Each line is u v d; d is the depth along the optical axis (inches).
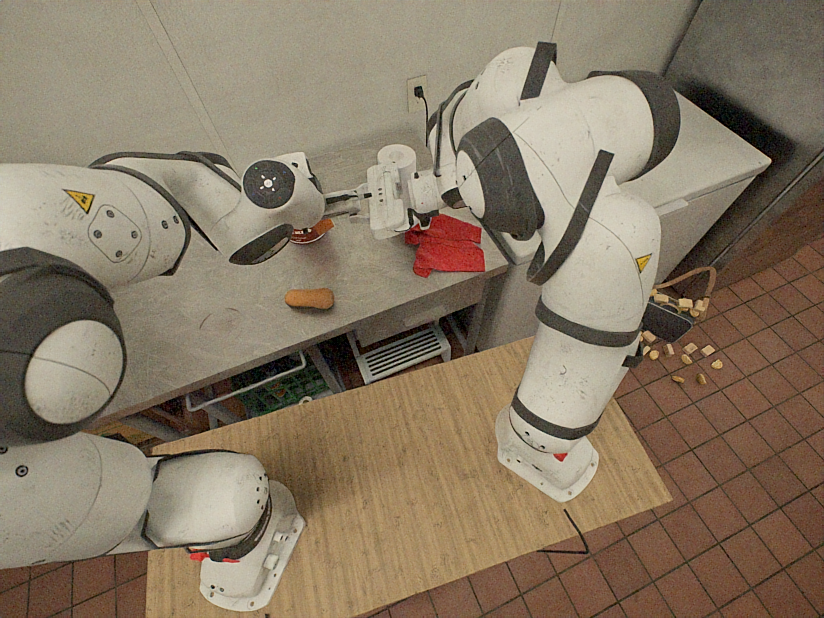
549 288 16.53
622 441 33.56
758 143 58.31
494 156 13.61
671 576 58.04
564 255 14.41
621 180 15.19
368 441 34.22
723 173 53.33
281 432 34.86
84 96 39.39
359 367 69.49
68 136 41.52
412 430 34.59
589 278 14.45
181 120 44.59
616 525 61.61
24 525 11.21
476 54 52.39
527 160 13.63
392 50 47.69
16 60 35.40
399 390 36.51
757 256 72.35
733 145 56.19
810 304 80.70
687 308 70.91
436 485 32.24
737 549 59.49
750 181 57.16
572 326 16.46
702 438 67.88
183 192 22.23
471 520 30.87
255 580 27.22
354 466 33.20
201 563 29.96
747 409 70.18
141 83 40.40
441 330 72.73
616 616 55.86
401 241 46.37
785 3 49.98
